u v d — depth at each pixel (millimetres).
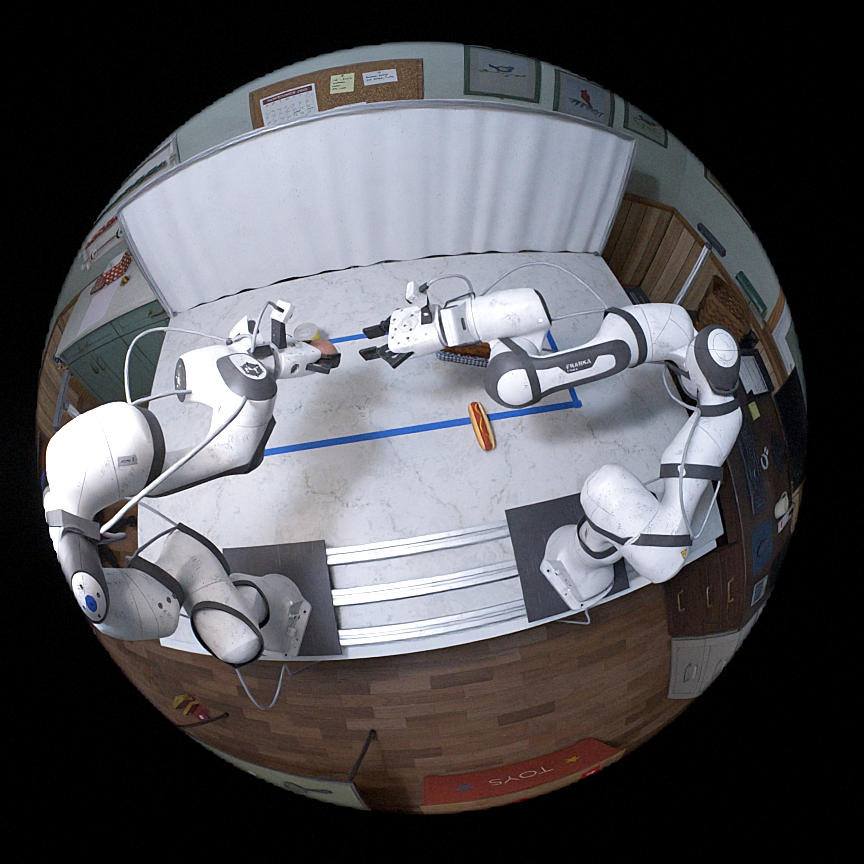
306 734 1242
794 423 865
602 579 747
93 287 1329
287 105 993
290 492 981
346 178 992
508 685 1382
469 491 982
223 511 953
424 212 1174
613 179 1045
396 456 1025
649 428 1056
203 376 477
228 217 996
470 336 646
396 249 1319
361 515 956
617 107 960
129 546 1614
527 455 1024
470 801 710
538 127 851
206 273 1182
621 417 1073
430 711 1333
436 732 1278
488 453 1027
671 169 1304
